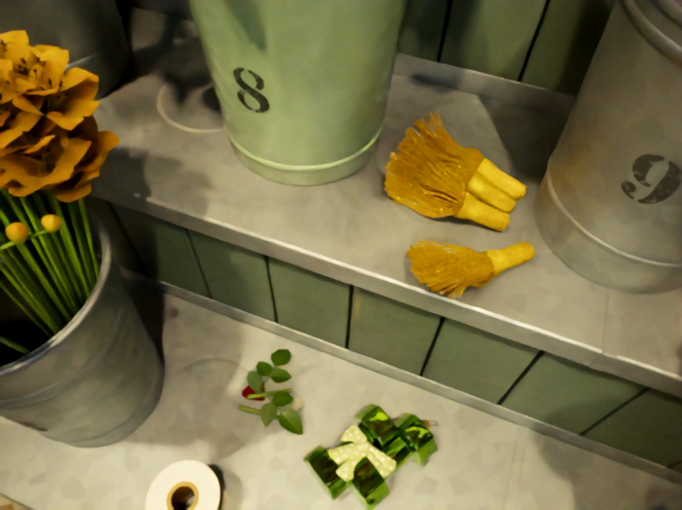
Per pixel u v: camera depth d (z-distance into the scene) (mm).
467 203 471
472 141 565
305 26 366
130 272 701
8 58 351
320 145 473
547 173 471
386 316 536
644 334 437
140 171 528
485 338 498
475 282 445
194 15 410
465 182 490
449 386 614
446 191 466
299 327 639
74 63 540
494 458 597
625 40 332
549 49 540
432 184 476
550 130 579
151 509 506
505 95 599
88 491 566
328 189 520
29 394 422
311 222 496
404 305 505
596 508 570
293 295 577
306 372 651
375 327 565
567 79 558
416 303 472
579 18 506
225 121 507
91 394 479
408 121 581
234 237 501
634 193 373
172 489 517
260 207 505
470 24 551
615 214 397
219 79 445
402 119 583
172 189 515
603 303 453
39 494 564
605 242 422
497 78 586
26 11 479
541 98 585
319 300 563
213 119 575
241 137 492
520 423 617
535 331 438
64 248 505
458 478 584
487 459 596
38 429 505
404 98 604
